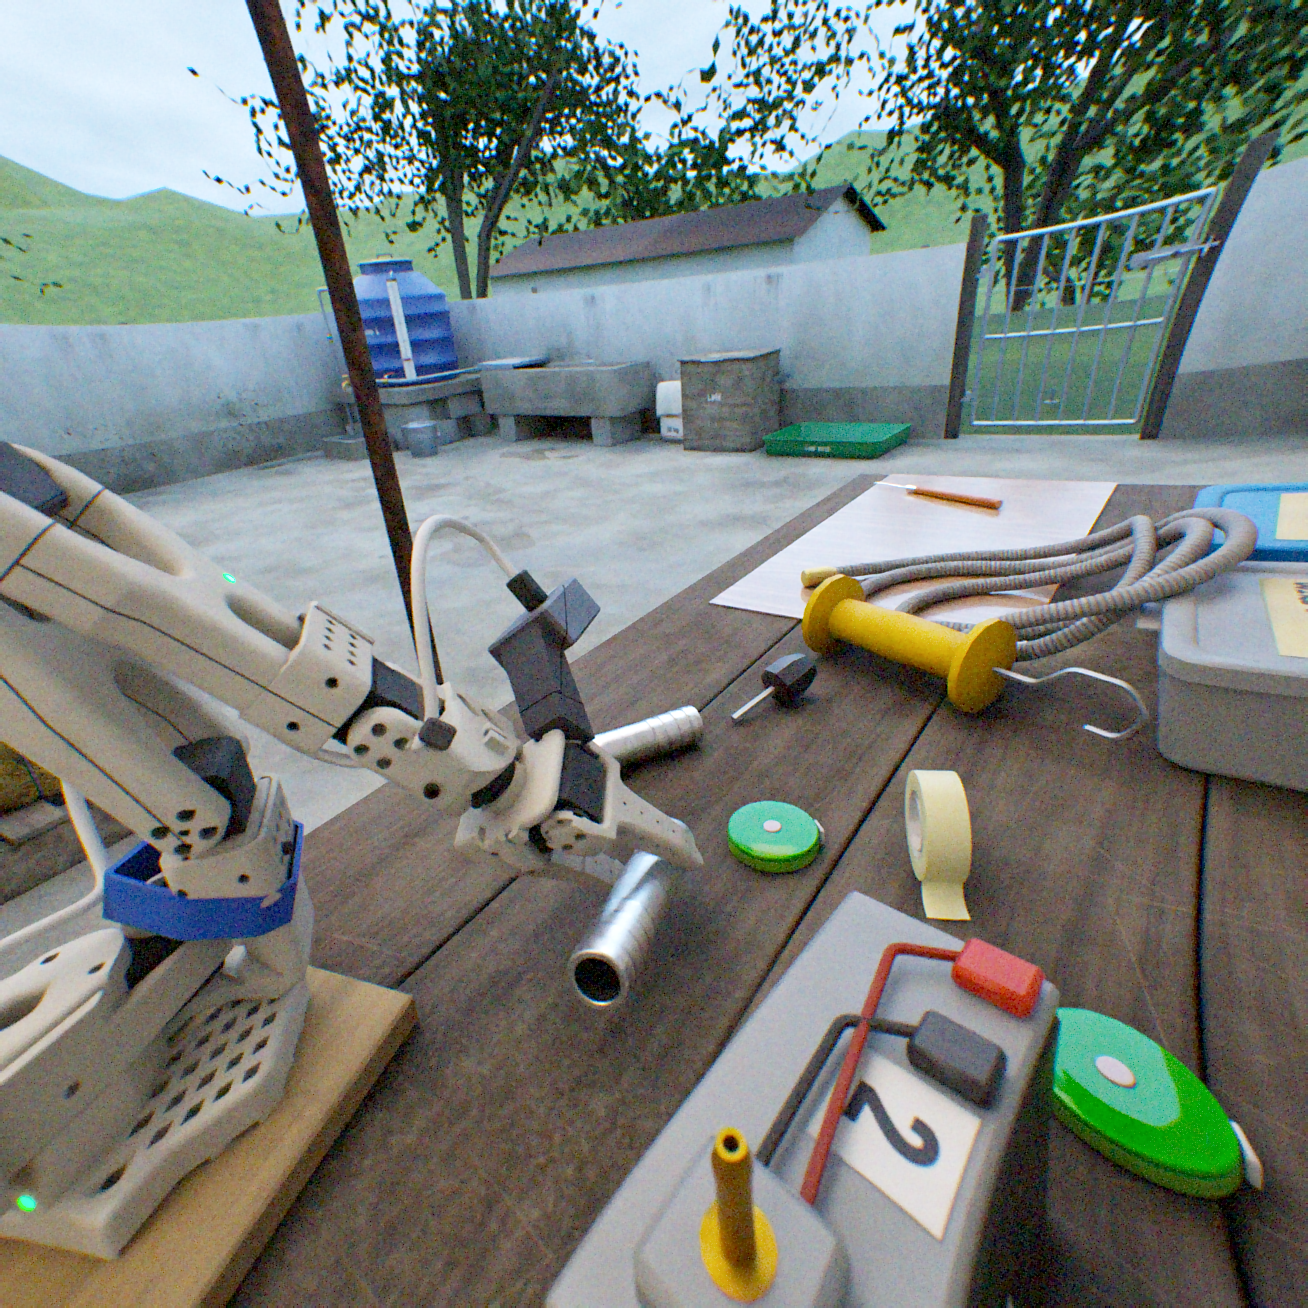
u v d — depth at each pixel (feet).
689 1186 0.572
